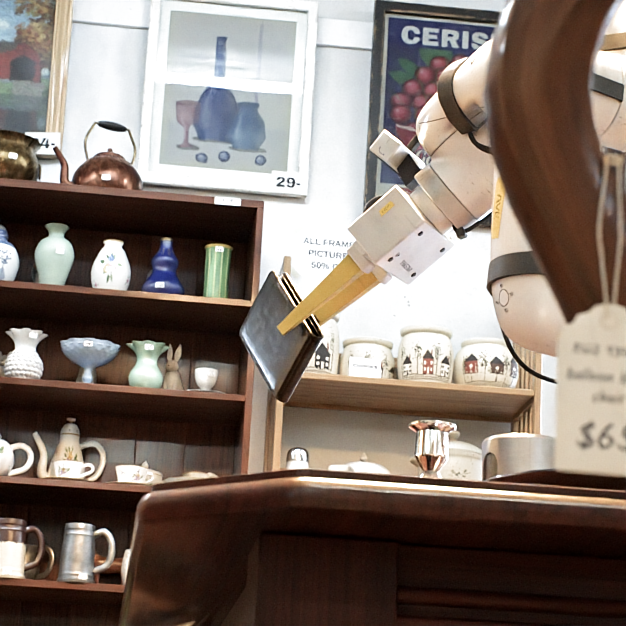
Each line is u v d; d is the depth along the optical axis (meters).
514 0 0.631
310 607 1.090
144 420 5.171
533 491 1.057
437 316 5.392
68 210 5.145
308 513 1.038
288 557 1.096
